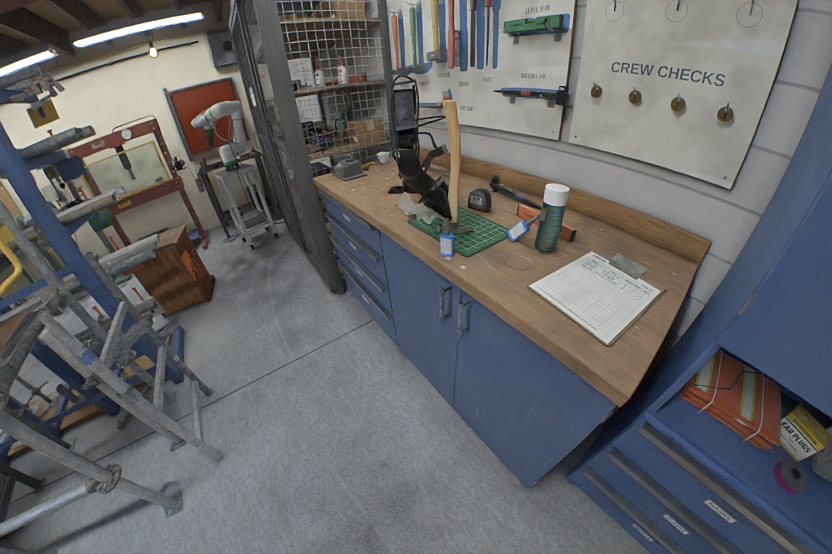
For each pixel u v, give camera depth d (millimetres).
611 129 716
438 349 1086
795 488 314
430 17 1037
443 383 1202
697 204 611
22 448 936
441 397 1378
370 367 1551
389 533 900
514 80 900
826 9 203
